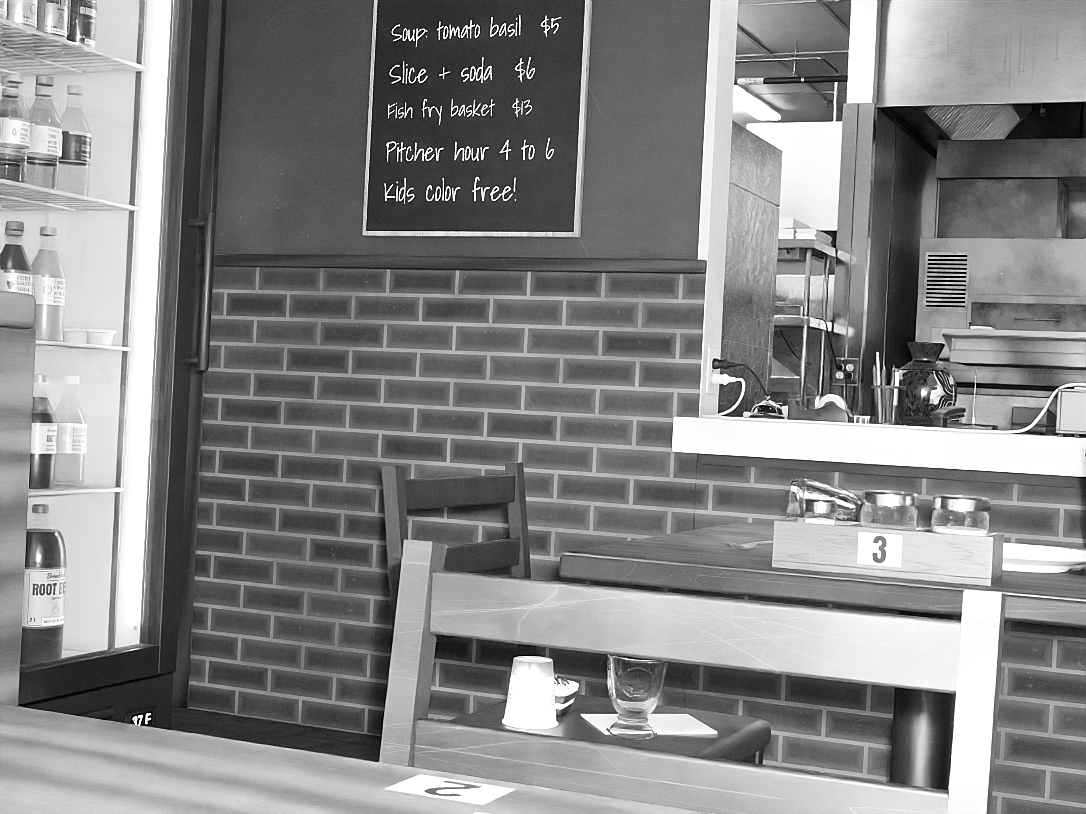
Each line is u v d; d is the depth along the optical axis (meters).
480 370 4.311
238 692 4.594
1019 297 8.010
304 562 4.516
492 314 4.300
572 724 2.308
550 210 4.232
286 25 4.587
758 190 4.668
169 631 3.334
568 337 4.212
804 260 7.495
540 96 4.249
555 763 1.062
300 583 4.520
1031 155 8.318
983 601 0.968
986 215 8.422
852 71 7.633
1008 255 8.035
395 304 4.416
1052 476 3.741
